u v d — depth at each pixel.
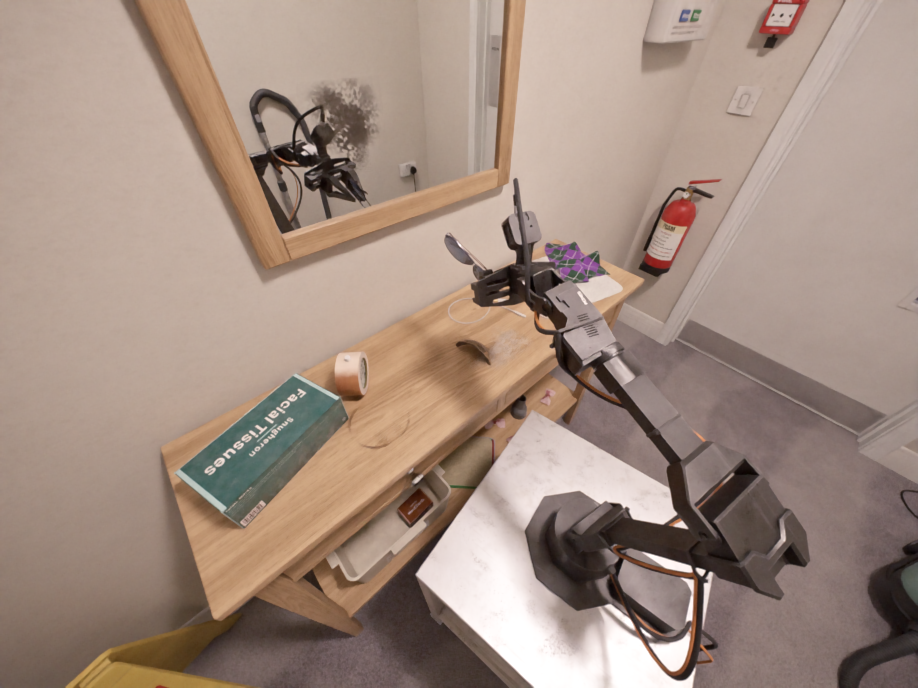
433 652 1.035
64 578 0.665
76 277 0.457
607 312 0.965
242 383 0.704
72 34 0.360
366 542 1.059
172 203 0.483
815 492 1.399
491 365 0.793
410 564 1.194
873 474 1.458
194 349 0.606
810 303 1.482
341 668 1.007
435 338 0.853
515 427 1.359
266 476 0.542
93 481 0.607
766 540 0.340
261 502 0.553
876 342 1.387
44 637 0.703
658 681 0.569
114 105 0.403
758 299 1.615
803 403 1.681
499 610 0.630
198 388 0.647
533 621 0.620
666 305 1.881
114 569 0.730
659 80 1.182
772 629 1.089
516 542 0.709
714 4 1.046
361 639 1.053
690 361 1.900
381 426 0.675
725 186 1.447
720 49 1.270
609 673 0.574
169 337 0.569
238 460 0.546
